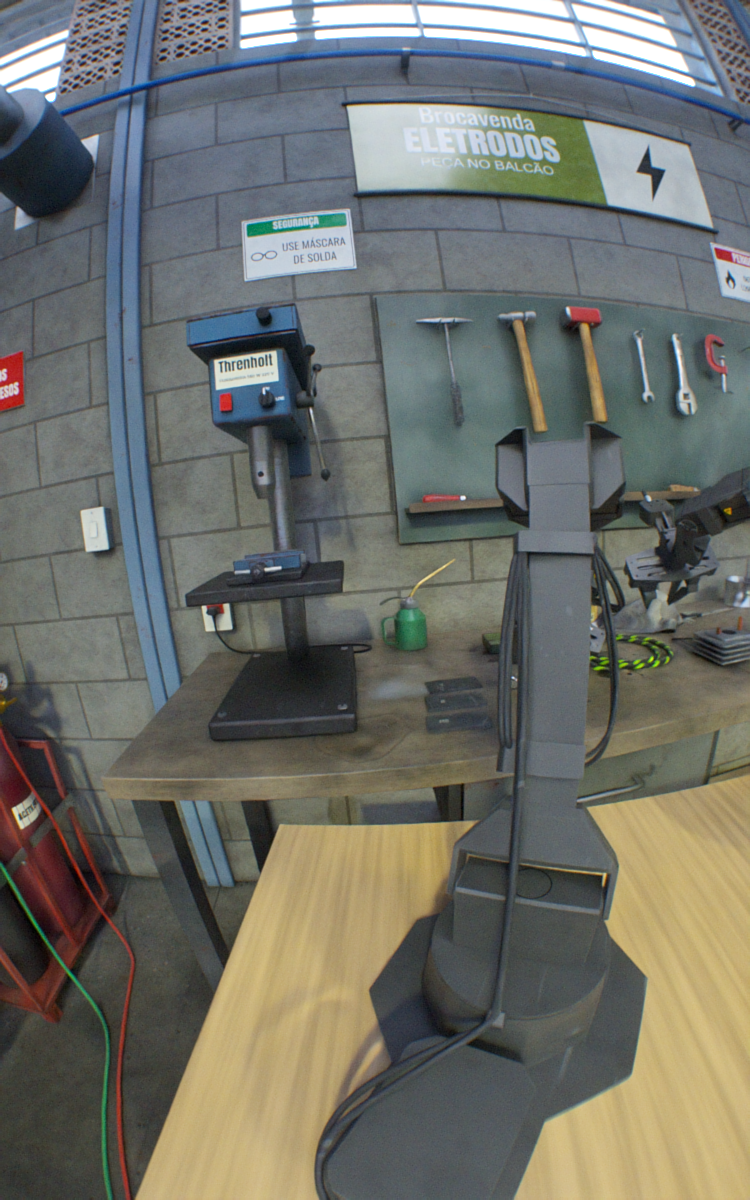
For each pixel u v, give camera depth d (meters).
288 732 0.706
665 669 0.781
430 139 0.951
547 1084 0.183
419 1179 0.118
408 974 0.294
